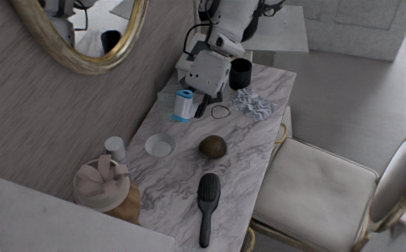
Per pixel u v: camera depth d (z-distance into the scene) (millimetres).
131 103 1269
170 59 1498
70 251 581
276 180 1529
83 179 876
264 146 1270
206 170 1211
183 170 1212
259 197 1484
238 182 1181
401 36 2540
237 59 1420
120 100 1190
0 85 719
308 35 2713
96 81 1032
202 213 1104
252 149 1262
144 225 1092
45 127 877
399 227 1900
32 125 833
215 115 1361
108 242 590
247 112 1348
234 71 1374
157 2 1262
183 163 1229
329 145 2233
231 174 1200
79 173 880
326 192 1506
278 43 1661
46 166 917
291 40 1673
